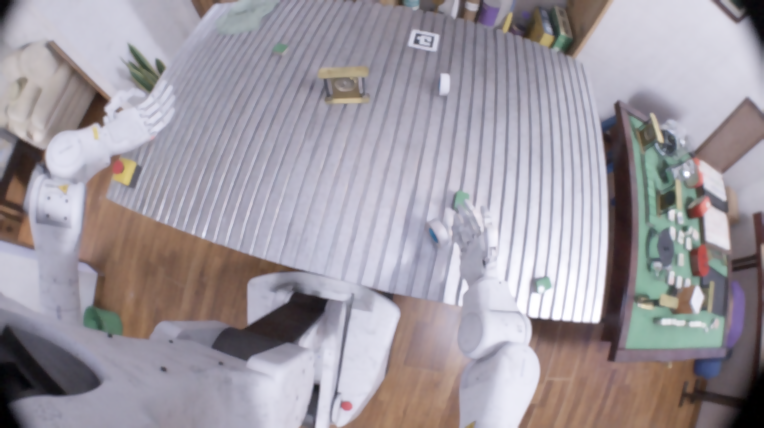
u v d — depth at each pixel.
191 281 1.368
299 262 0.607
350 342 0.951
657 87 0.978
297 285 1.081
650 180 0.682
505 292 0.432
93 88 1.593
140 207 0.643
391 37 0.779
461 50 0.767
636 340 0.565
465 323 0.414
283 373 0.307
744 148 0.521
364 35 0.783
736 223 1.107
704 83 0.733
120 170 0.597
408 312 1.336
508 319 0.392
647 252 0.638
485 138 0.684
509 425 0.275
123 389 0.100
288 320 0.636
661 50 0.777
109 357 0.130
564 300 0.580
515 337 0.378
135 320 1.287
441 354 1.276
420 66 0.746
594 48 1.019
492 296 0.419
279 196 0.647
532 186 0.650
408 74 0.752
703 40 0.564
